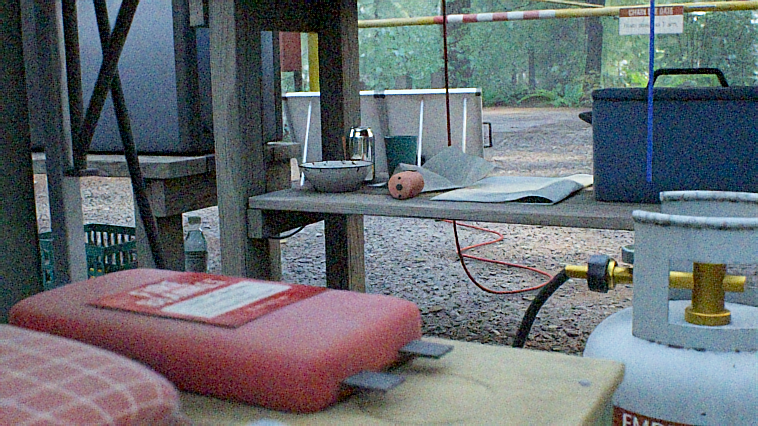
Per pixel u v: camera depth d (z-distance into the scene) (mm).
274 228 1837
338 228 2194
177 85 1954
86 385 355
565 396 462
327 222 2206
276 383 447
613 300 2215
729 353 736
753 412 715
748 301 875
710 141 1514
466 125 4627
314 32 2137
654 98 1545
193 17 1771
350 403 460
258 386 452
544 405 450
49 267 2396
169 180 1911
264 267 1875
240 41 1758
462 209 1581
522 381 486
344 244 2193
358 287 2250
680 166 1543
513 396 464
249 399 457
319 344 454
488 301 2236
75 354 392
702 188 1534
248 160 1804
